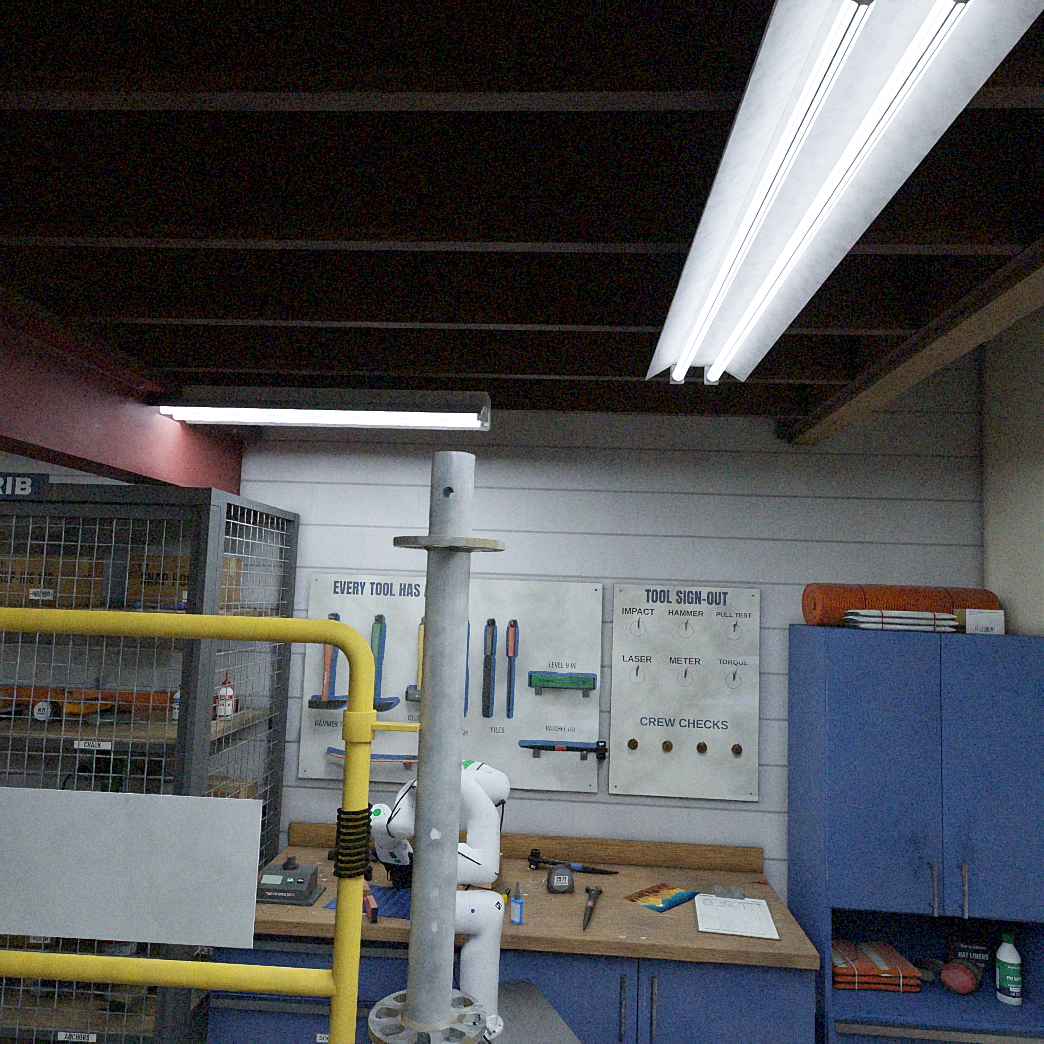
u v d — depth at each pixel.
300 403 2.340
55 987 2.357
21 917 0.840
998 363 2.736
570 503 2.895
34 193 1.415
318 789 2.858
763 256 1.257
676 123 1.357
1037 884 2.275
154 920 0.831
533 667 2.830
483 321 1.767
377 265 1.793
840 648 2.364
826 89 0.786
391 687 2.854
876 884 2.301
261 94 0.974
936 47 0.723
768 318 1.480
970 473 2.819
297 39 0.973
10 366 1.758
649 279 1.753
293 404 2.332
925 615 2.376
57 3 0.996
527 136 1.370
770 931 2.230
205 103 0.997
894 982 2.389
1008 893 2.278
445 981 0.815
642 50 0.946
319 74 0.967
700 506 2.866
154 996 2.164
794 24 0.728
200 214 1.393
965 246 1.314
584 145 1.363
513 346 2.173
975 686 2.332
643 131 1.359
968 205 1.314
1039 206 1.279
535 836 2.779
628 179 1.353
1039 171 1.283
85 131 1.420
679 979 2.160
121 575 2.971
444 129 1.381
